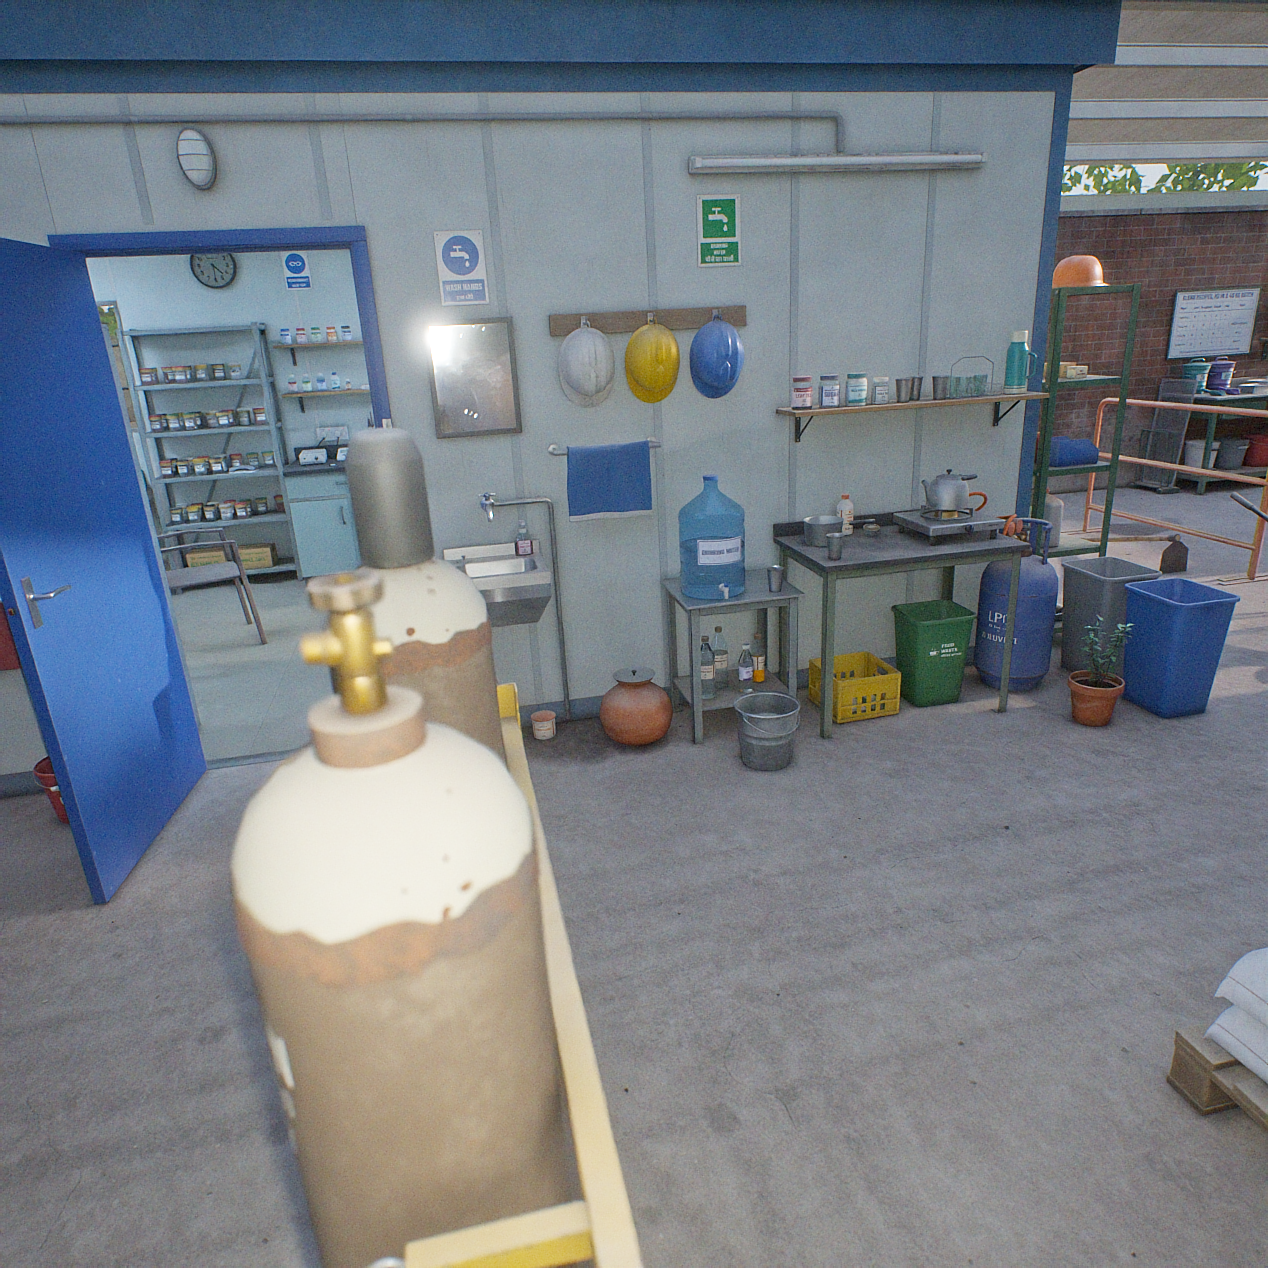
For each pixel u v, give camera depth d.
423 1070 0.631
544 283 3.381
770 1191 1.770
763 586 3.674
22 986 2.470
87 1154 1.936
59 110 2.893
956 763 3.417
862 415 3.829
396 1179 0.658
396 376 3.373
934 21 3.324
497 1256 0.640
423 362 3.378
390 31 2.965
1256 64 10.496
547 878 1.058
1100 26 3.461
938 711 3.874
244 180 3.066
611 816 3.175
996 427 3.985
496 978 0.649
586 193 3.313
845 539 3.797
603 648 3.913
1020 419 3.998
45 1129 2.005
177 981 2.456
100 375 3.063
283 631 5.463
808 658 4.154
